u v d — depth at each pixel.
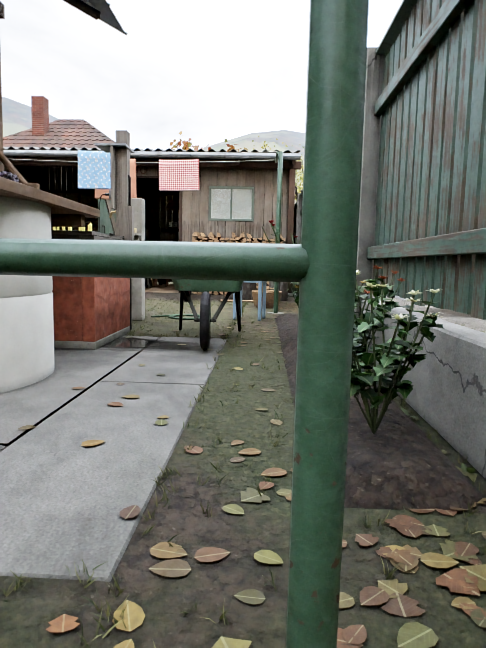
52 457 1.366
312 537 0.422
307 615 0.431
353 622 0.757
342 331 0.401
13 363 2.050
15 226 2.010
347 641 0.713
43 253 0.410
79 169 5.264
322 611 0.430
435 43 1.888
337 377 0.405
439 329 1.645
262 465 1.346
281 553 0.936
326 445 0.410
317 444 0.411
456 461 1.403
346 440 0.423
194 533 0.999
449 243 1.616
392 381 1.435
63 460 1.347
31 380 2.156
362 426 1.490
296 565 0.434
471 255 1.541
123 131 3.756
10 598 0.792
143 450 1.433
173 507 1.103
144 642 0.708
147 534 0.991
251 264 0.403
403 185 2.323
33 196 1.996
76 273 0.418
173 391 2.098
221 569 0.883
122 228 3.845
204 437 1.552
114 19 2.656
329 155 0.383
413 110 2.194
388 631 0.740
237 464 1.349
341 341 0.402
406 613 0.776
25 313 2.096
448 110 1.768
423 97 2.056
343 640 0.716
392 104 2.567
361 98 0.387
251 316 5.181
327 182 0.386
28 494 1.147
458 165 1.663
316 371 0.405
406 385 1.413
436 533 1.012
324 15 0.374
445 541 0.989
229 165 8.440
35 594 0.804
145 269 0.410
